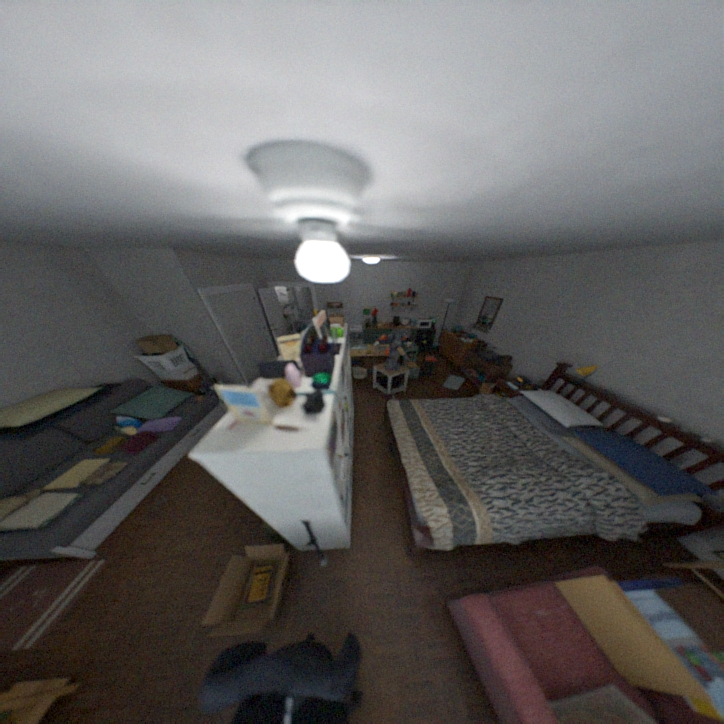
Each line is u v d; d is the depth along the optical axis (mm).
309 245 582
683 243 1593
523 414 2254
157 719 975
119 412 2211
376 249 2213
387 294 4961
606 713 778
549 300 2725
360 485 2055
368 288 4845
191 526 1712
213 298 2925
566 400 2242
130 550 1562
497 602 1132
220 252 2745
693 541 1574
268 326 4662
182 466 2237
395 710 1000
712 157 433
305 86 276
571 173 507
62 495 1505
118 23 208
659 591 963
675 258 1635
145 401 2379
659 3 188
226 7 194
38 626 1223
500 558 1538
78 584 1388
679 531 1531
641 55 233
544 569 1483
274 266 4439
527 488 1424
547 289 2749
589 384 2126
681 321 1614
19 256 1815
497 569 1480
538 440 1865
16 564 1482
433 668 1107
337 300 4992
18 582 1394
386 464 2283
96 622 1242
